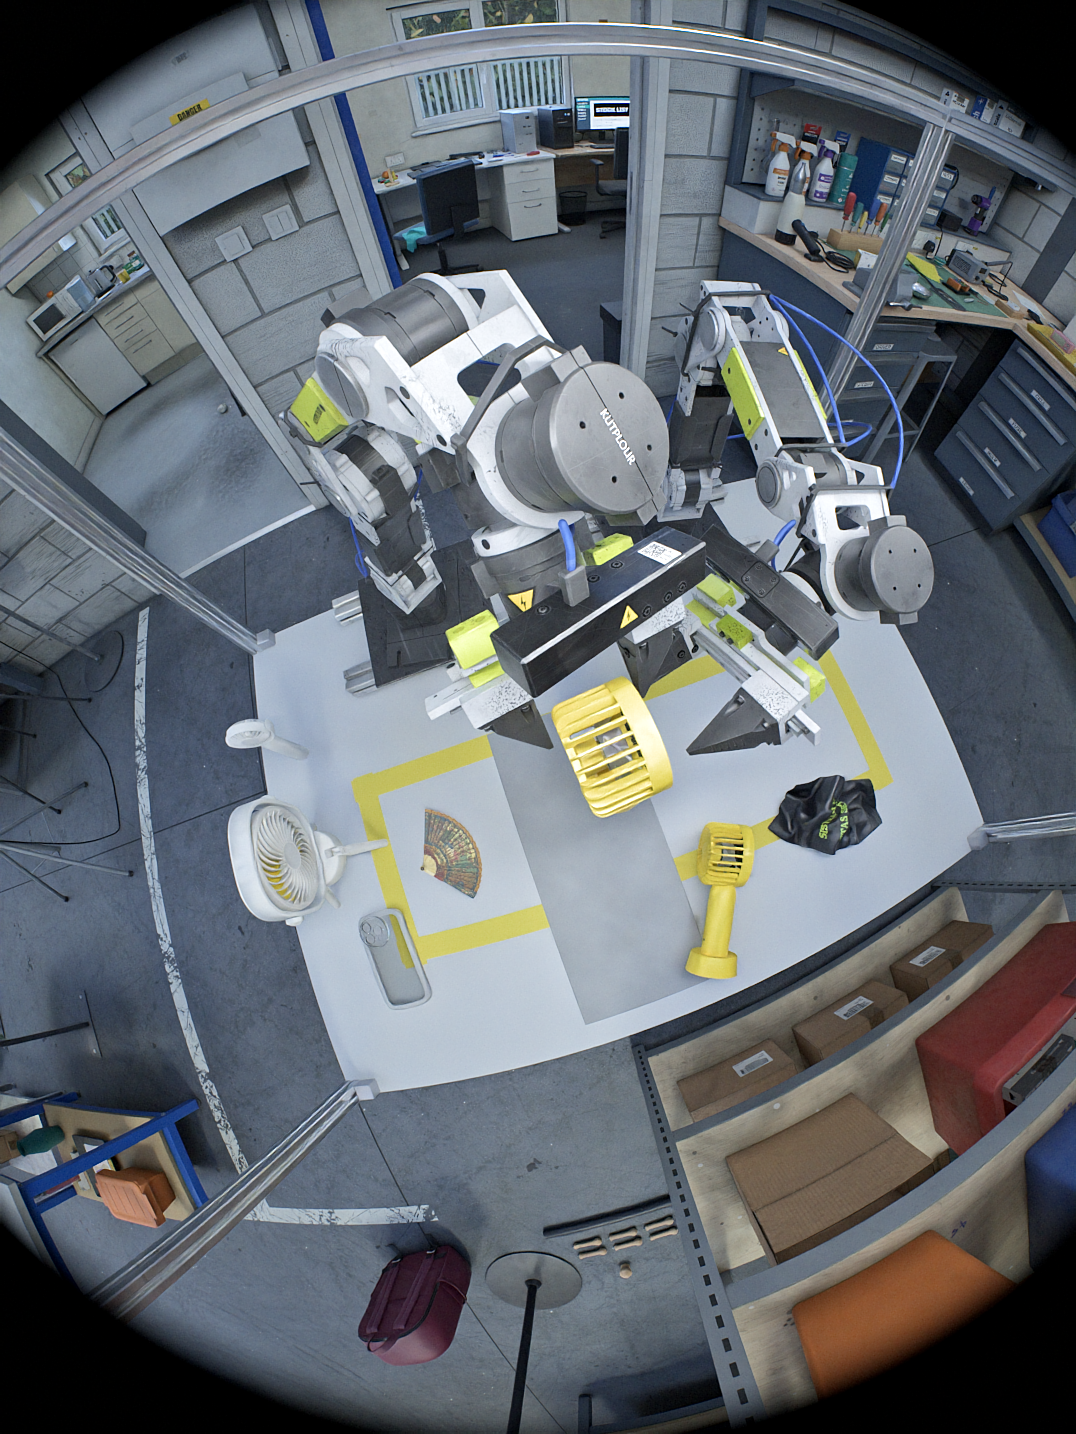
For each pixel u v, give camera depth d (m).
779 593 0.284
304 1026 1.196
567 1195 0.968
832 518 0.293
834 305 0.951
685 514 0.695
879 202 0.817
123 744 1.570
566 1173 0.999
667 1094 0.998
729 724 0.324
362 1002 0.614
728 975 0.531
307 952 0.643
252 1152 1.019
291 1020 1.202
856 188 0.889
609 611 0.212
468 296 0.182
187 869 1.384
